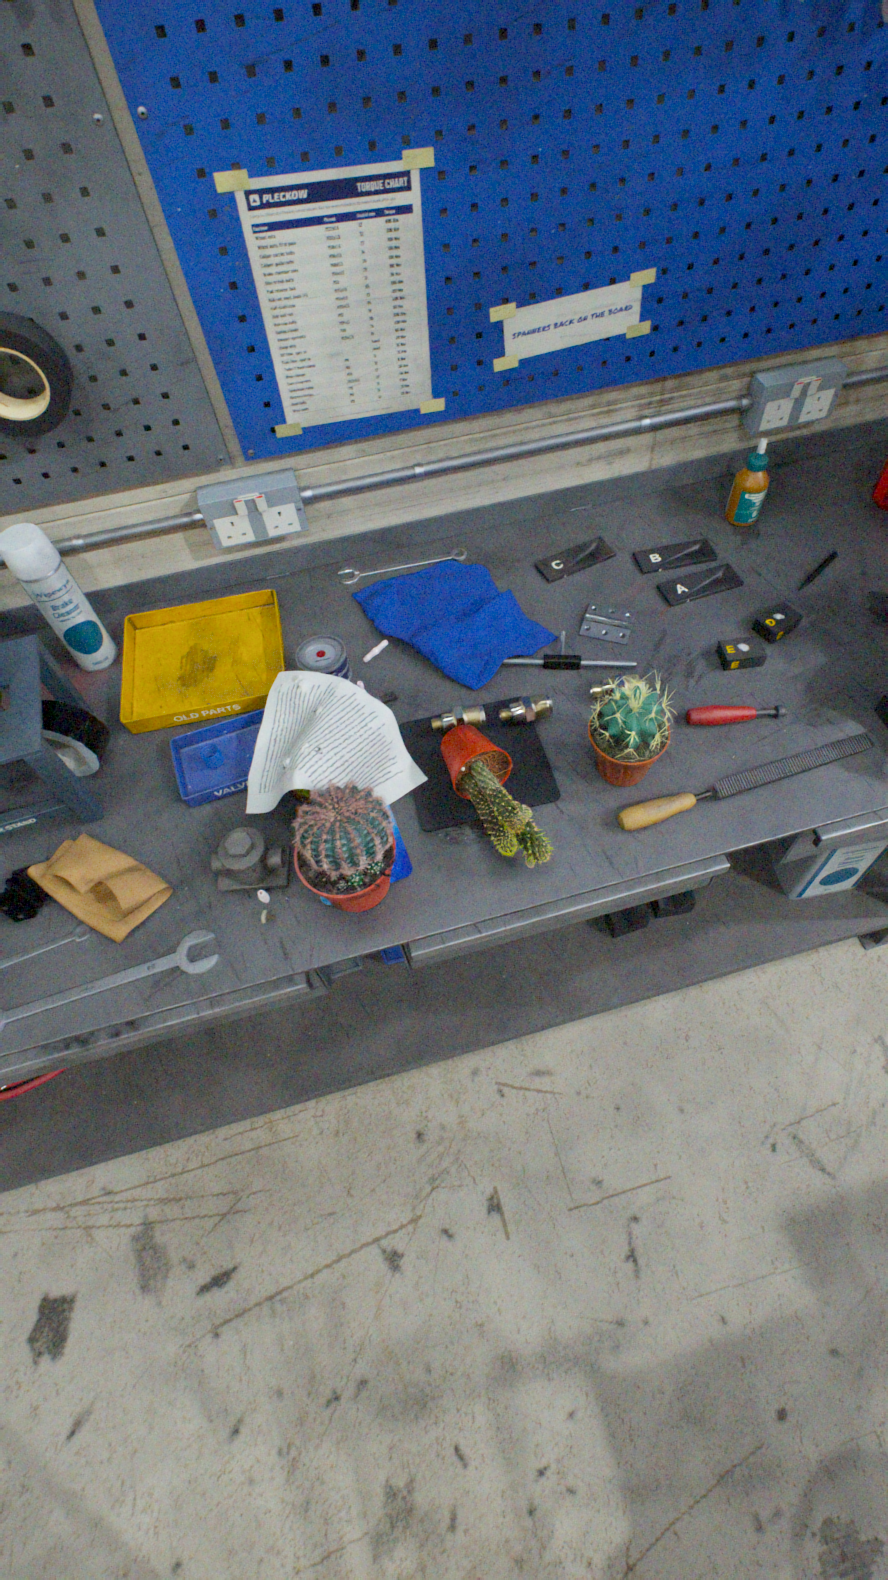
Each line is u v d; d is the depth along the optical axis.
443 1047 1.552
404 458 1.200
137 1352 1.443
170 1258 1.524
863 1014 1.722
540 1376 1.395
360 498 1.237
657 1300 1.449
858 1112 1.612
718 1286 1.457
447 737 1.026
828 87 0.922
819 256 1.090
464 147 0.872
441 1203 1.555
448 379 1.088
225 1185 1.592
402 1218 1.544
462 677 1.140
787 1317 1.426
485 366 1.087
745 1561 1.251
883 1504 1.281
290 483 1.132
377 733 1.023
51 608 1.084
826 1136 1.590
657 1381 1.383
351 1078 1.527
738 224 1.023
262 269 0.915
